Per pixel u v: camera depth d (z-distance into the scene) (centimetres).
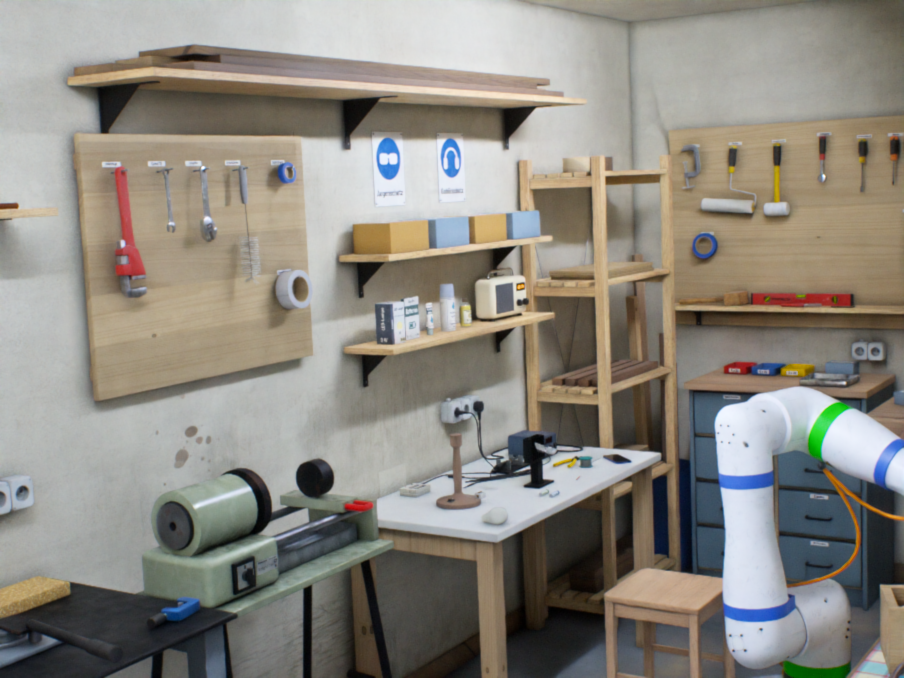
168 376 349.8
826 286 562.1
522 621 526.7
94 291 327.0
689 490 588.8
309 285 390.7
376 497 440.0
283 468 397.9
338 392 420.5
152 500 351.4
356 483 430.1
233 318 371.1
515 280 488.4
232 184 369.2
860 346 556.3
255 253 371.3
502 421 511.1
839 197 554.4
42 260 317.9
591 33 568.2
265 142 380.8
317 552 355.8
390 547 368.9
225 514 322.7
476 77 437.9
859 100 548.9
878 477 244.0
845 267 556.7
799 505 538.0
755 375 566.8
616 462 475.2
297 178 393.7
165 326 348.3
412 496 437.8
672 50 591.2
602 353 504.4
